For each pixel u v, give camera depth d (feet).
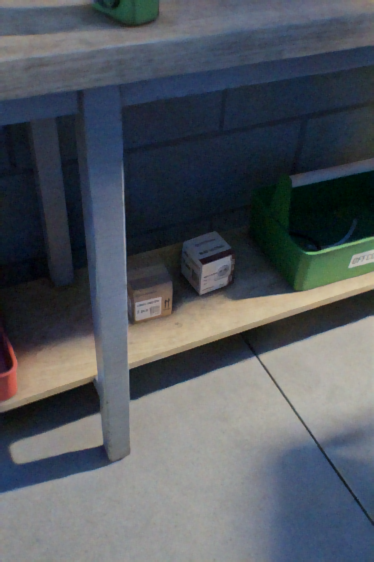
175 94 2.190
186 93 2.208
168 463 3.802
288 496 3.682
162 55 1.883
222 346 4.563
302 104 4.243
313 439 4.035
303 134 4.453
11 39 1.780
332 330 4.755
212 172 4.292
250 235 4.570
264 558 3.395
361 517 3.608
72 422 3.990
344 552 3.445
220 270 3.974
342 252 3.962
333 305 4.972
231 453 3.880
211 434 3.977
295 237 4.548
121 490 3.651
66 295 3.971
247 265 4.302
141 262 3.786
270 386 4.303
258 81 2.319
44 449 3.831
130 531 3.467
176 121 3.857
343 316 4.881
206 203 4.475
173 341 3.714
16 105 1.949
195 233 4.639
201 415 4.085
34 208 3.817
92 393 4.173
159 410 4.096
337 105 4.404
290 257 4.026
